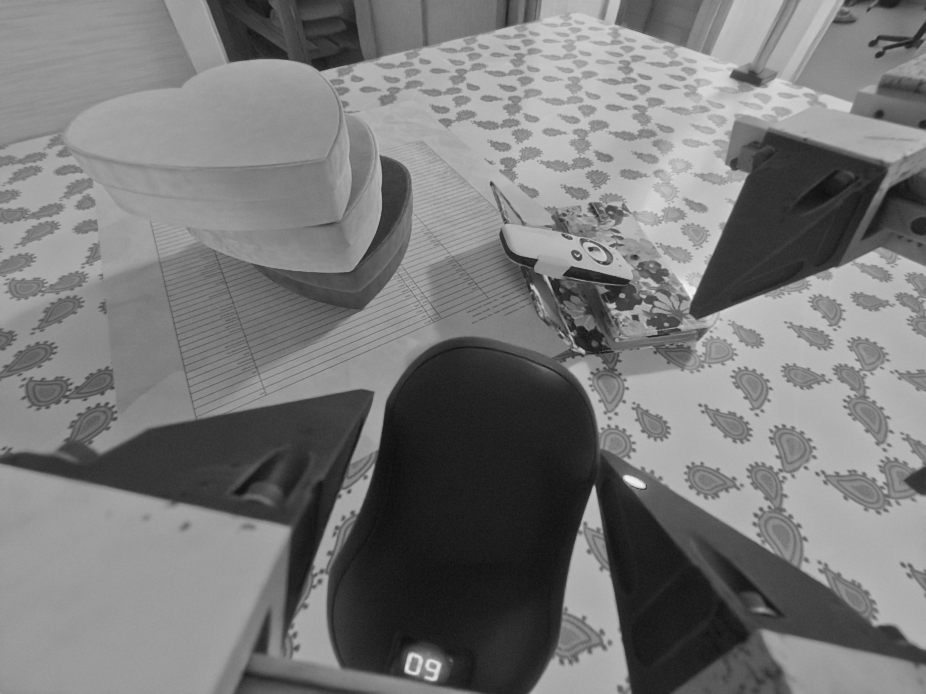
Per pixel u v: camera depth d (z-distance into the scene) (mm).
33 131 647
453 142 592
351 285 357
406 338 368
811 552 267
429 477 103
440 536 100
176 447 66
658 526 88
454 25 1281
